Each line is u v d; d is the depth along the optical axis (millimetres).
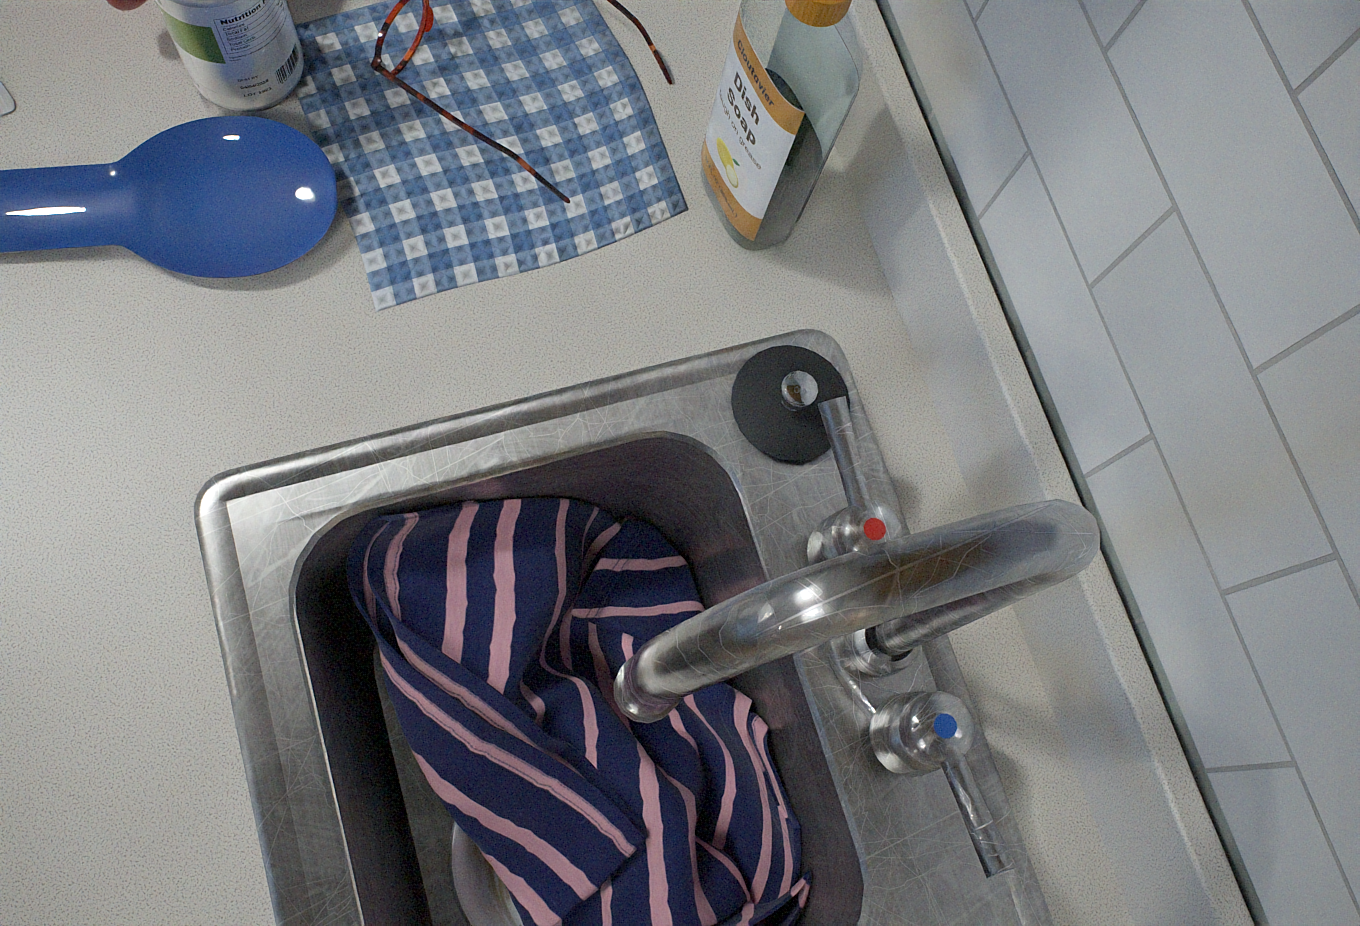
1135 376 527
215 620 593
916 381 689
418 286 663
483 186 688
